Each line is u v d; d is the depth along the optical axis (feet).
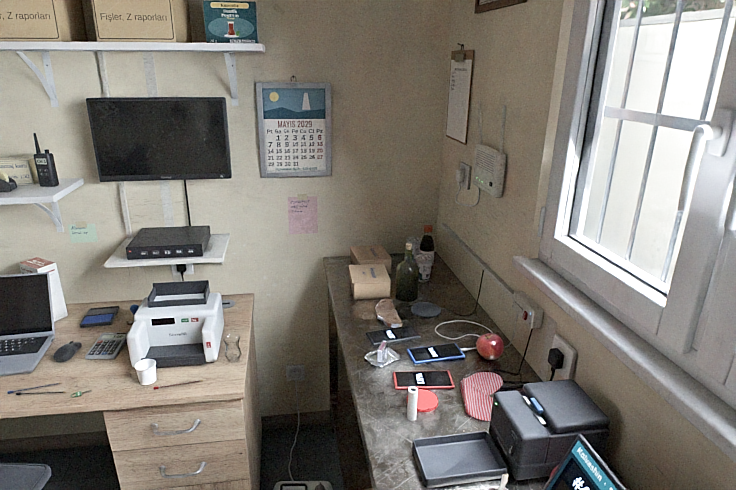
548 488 2.792
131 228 6.264
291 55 5.862
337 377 7.304
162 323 5.277
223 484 5.245
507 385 4.107
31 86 5.505
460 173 5.646
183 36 5.142
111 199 6.095
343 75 6.043
